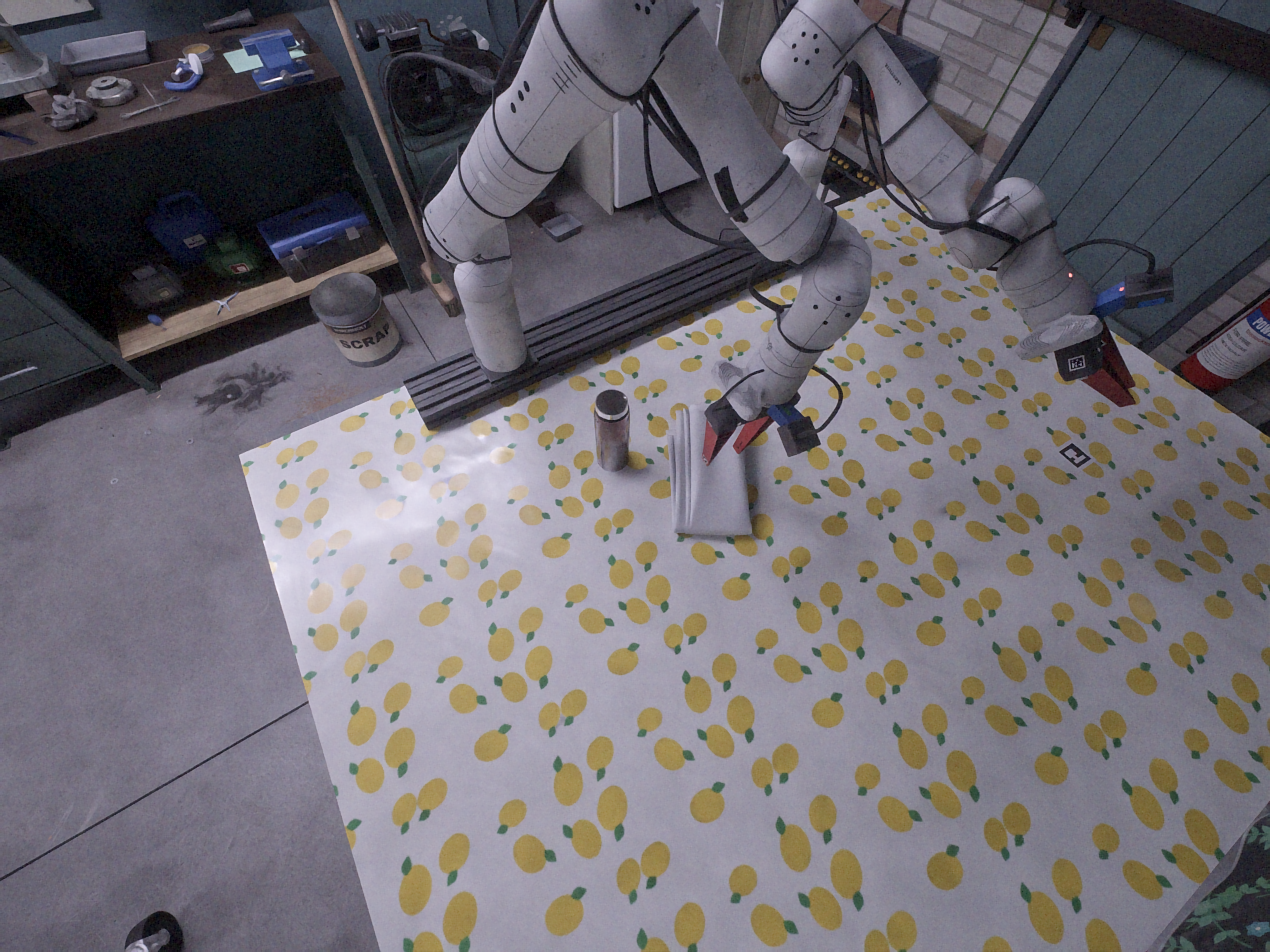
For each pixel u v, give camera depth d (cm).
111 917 128.1
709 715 73.9
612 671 76.8
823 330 55.3
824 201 256.7
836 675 76.8
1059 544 87.7
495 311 87.2
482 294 83.7
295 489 91.8
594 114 44.3
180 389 212.7
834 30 57.3
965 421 100.6
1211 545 87.8
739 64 250.6
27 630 163.1
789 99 62.6
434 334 229.5
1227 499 92.4
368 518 89.1
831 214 51.2
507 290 86.2
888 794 69.2
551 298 241.8
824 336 56.3
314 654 77.6
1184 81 157.6
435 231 73.4
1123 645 79.3
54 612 166.1
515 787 69.2
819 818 67.8
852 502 91.4
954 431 99.4
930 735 72.8
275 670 157.8
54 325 178.5
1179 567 85.8
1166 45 157.3
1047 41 178.4
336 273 221.8
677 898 63.5
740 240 121.8
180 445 198.8
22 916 128.0
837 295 50.9
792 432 66.2
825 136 96.8
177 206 210.5
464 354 102.9
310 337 228.0
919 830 67.2
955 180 61.3
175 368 218.4
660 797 68.8
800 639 79.4
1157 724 73.7
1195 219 169.4
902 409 102.0
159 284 201.7
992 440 98.4
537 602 81.9
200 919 128.1
